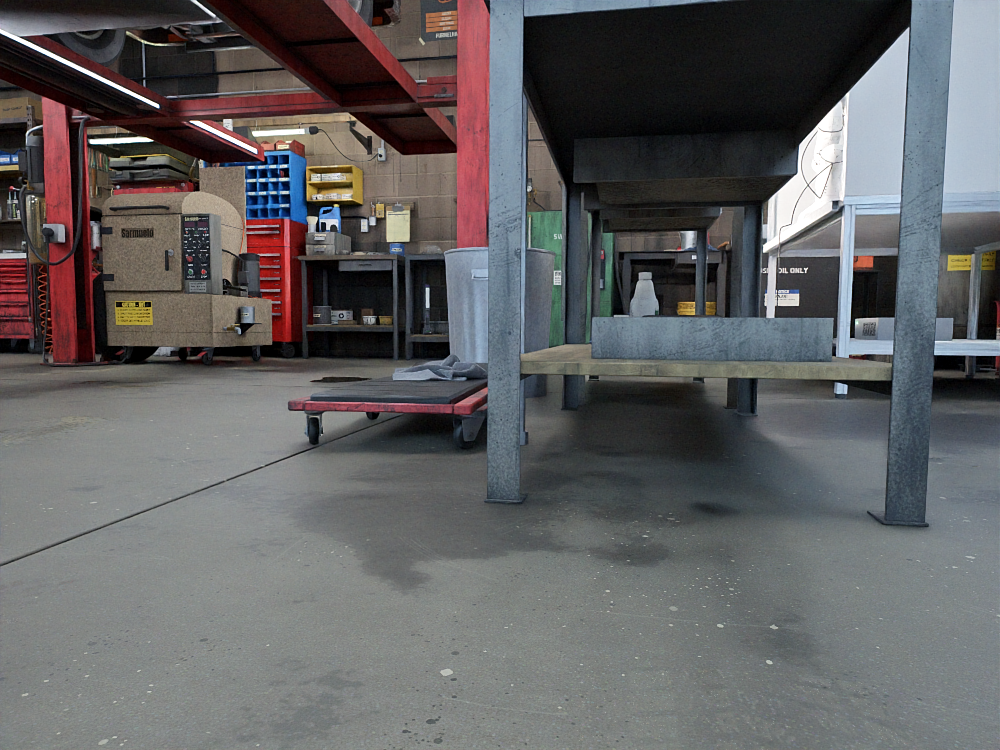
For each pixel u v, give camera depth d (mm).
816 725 457
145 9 2936
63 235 4556
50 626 600
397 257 5696
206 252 4657
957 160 2541
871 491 1129
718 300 5115
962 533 897
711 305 5235
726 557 795
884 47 1086
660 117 1594
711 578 727
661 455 1442
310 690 497
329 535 869
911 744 437
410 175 6143
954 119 2533
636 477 1225
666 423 1941
